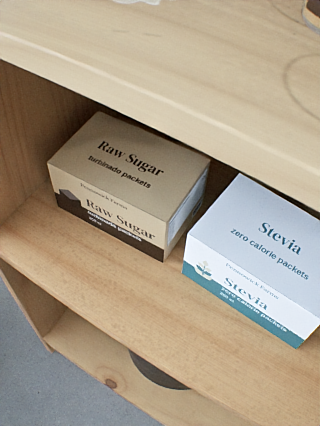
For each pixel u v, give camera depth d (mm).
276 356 521
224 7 247
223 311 557
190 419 861
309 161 173
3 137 542
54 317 963
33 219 633
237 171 698
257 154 183
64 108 629
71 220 634
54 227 626
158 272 588
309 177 174
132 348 534
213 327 543
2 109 515
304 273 479
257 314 529
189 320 548
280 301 474
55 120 624
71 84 224
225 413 869
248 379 503
